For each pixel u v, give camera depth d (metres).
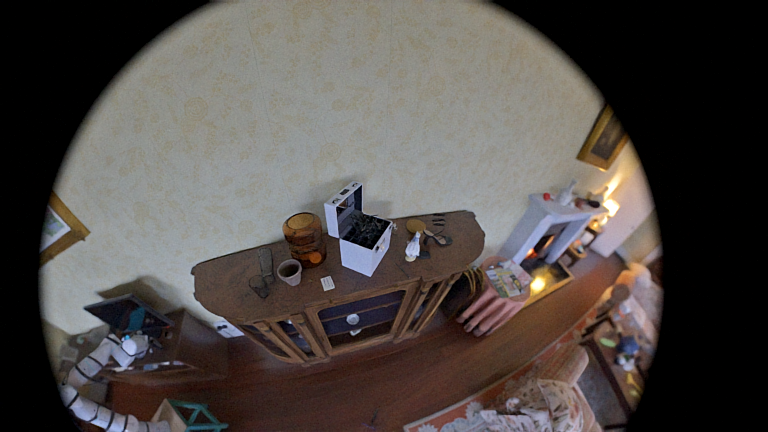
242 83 0.463
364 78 0.556
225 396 1.502
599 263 2.404
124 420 0.551
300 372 1.680
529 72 0.509
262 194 0.865
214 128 0.555
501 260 1.607
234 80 0.444
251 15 0.282
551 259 2.341
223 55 0.360
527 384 1.019
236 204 0.858
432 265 0.961
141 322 1.013
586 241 2.681
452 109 0.702
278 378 1.640
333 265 0.977
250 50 0.379
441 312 2.014
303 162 0.800
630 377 0.812
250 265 1.000
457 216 1.236
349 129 0.725
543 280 2.193
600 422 0.949
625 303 1.368
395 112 0.694
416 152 0.879
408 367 1.680
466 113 0.722
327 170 0.864
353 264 0.923
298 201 0.958
